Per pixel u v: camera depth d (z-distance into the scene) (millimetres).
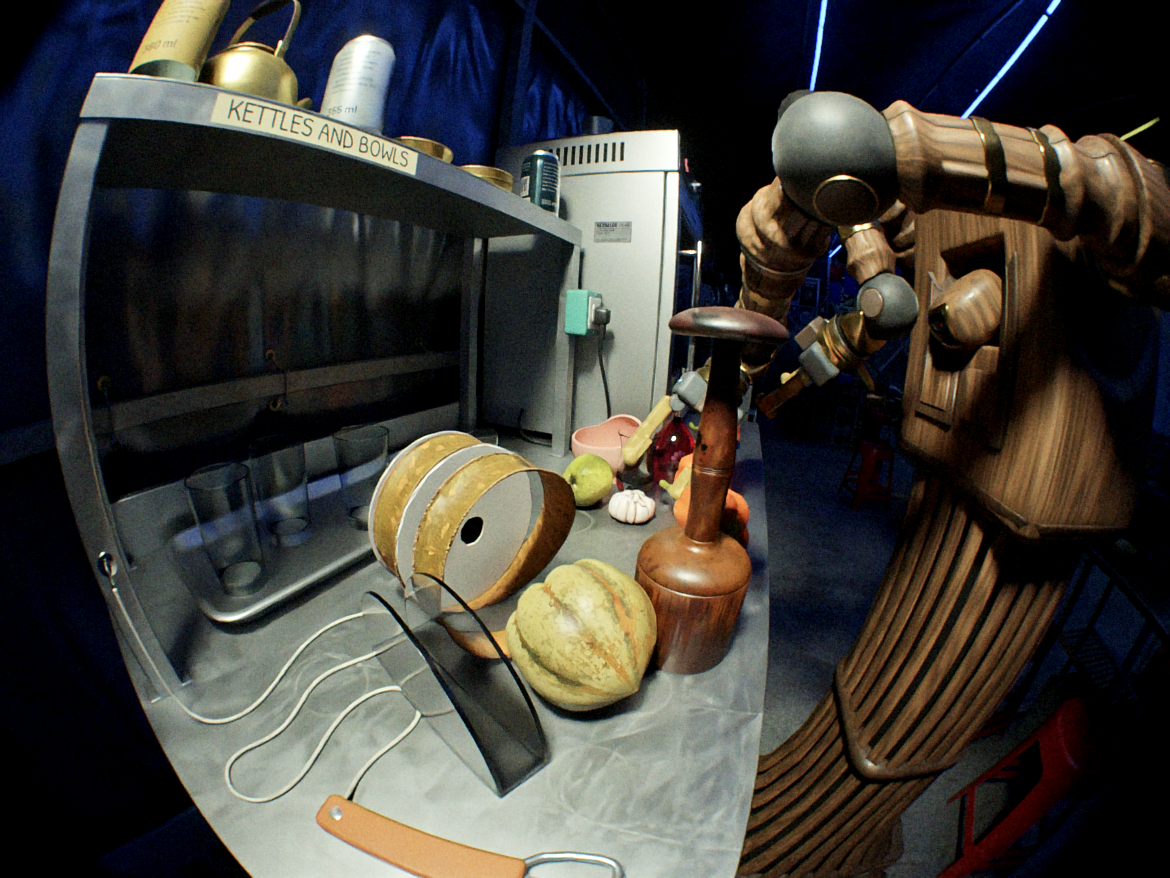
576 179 684
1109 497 124
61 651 139
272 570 313
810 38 1379
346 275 600
